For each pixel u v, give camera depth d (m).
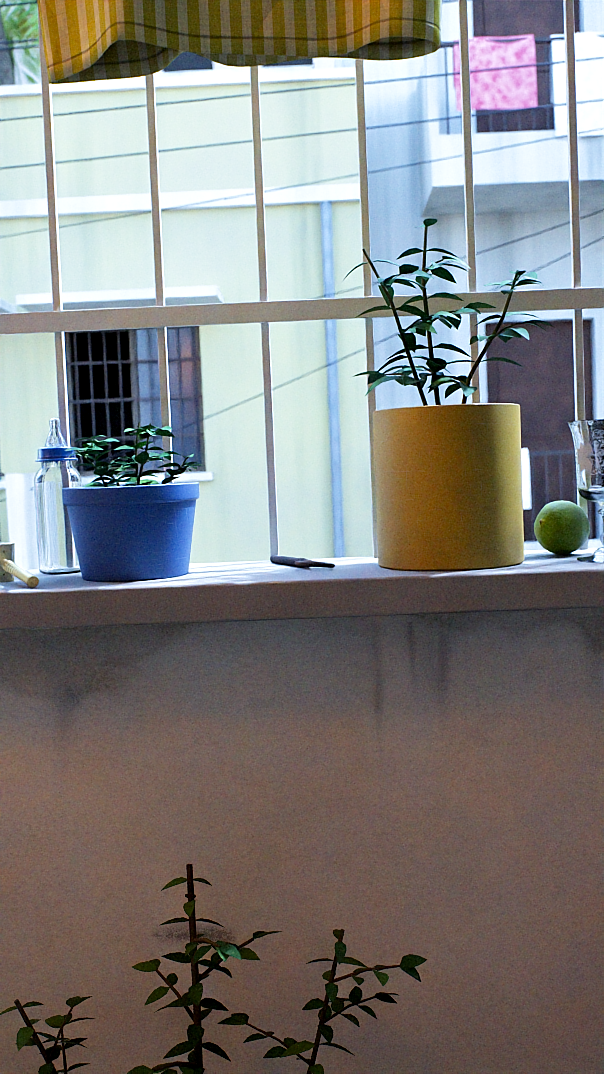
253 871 1.121
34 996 1.135
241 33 0.870
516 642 1.099
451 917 1.120
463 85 1.227
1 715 1.115
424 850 1.116
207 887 1.123
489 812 1.112
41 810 1.121
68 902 1.128
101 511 1.089
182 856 1.122
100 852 1.123
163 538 1.107
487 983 1.124
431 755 1.109
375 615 1.051
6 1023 1.138
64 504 1.129
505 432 1.085
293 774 1.113
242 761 1.113
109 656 1.109
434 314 1.119
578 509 1.185
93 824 1.121
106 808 1.120
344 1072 1.134
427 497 1.075
